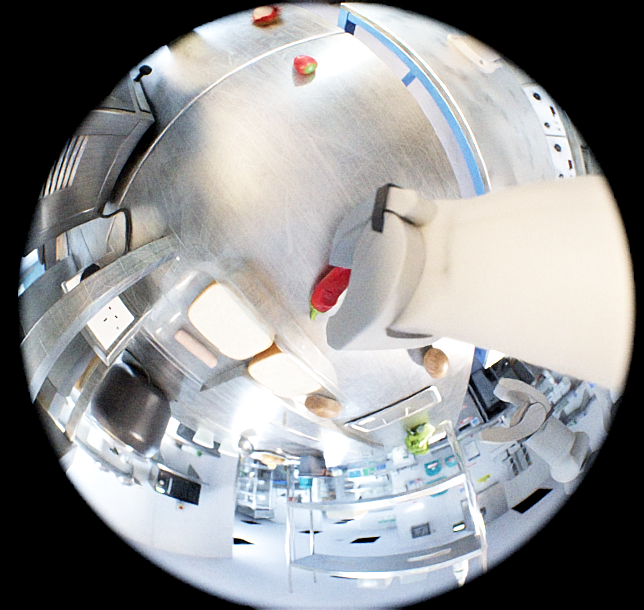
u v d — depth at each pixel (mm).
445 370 295
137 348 311
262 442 664
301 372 265
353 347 103
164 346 303
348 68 74
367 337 88
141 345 304
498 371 1962
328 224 202
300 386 287
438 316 56
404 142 141
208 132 114
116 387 243
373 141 144
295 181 171
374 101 108
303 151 151
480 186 165
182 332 266
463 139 125
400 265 58
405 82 228
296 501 712
